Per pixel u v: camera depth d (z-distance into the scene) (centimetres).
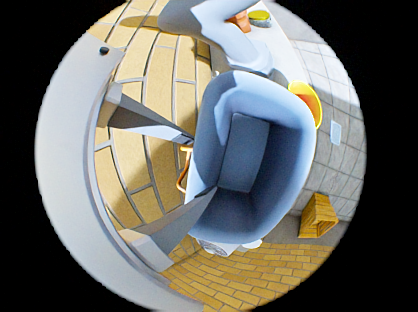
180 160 28.6
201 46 22.3
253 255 39.8
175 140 10.4
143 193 21.7
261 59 12.2
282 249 26.8
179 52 18.5
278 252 26.2
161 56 15.8
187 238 40.6
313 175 47.3
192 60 22.6
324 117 24.8
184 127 27.3
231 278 17.6
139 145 19.4
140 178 20.6
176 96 23.2
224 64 25.2
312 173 48.6
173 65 19.7
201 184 11.1
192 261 44.7
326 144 29.2
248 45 8.2
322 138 33.8
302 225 31.8
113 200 15.1
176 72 20.9
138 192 20.6
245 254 44.8
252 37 11.5
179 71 21.3
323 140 32.8
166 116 22.9
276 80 17.1
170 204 28.8
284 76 14.3
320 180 36.9
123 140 16.5
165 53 16.0
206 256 51.1
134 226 19.4
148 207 23.1
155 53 14.1
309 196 48.7
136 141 18.8
